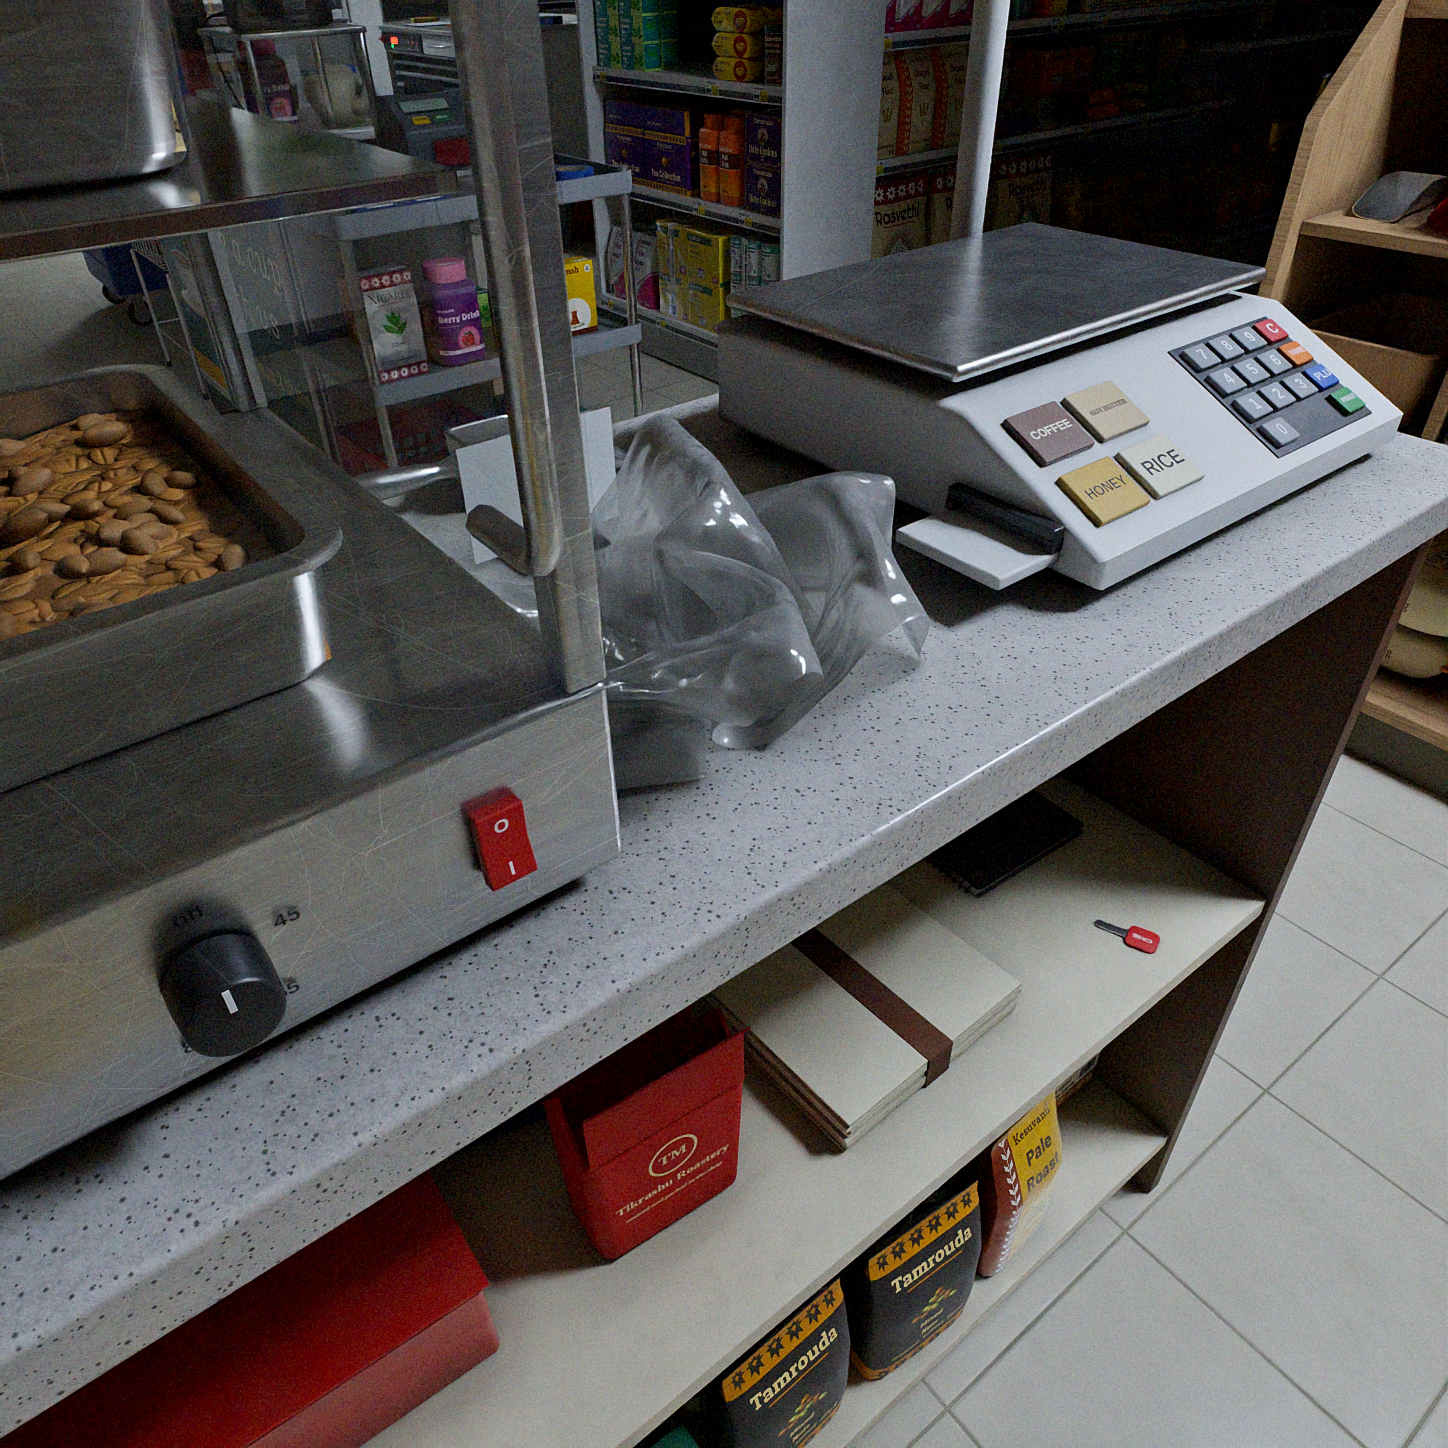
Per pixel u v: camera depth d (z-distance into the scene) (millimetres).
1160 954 913
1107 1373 1104
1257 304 731
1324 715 849
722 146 3144
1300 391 674
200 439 427
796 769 467
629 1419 637
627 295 2266
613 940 390
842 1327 891
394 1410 630
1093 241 805
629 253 2213
